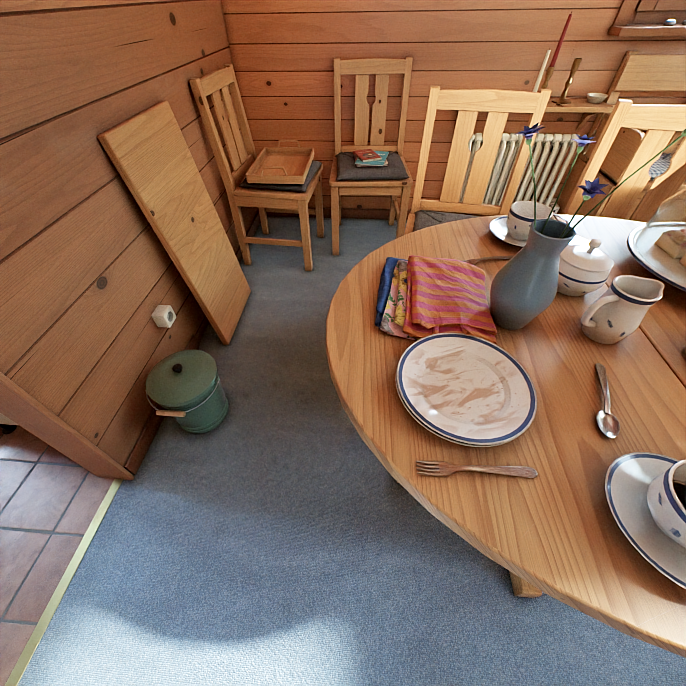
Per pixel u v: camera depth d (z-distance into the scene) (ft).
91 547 3.180
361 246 6.794
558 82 5.551
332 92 5.907
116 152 3.024
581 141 1.373
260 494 3.492
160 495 3.499
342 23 5.234
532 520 1.177
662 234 2.134
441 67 5.531
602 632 2.714
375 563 3.060
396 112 6.051
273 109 6.174
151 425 3.881
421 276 1.964
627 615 0.997
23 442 3.934
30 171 2.375
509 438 1.312
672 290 2.039
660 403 1.495
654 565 1.027
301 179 5.042
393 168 5.480
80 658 2.651
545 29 5.098
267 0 5.111
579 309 1.932
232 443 3.888
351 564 3.058
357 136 6.119
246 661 2.626
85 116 2.810
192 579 2.996
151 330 3.852
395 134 6.314
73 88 2.684
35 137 2.398
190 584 2.971
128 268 3.421
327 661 2.620
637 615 0.997
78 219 2.794
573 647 2.655
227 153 5.684
